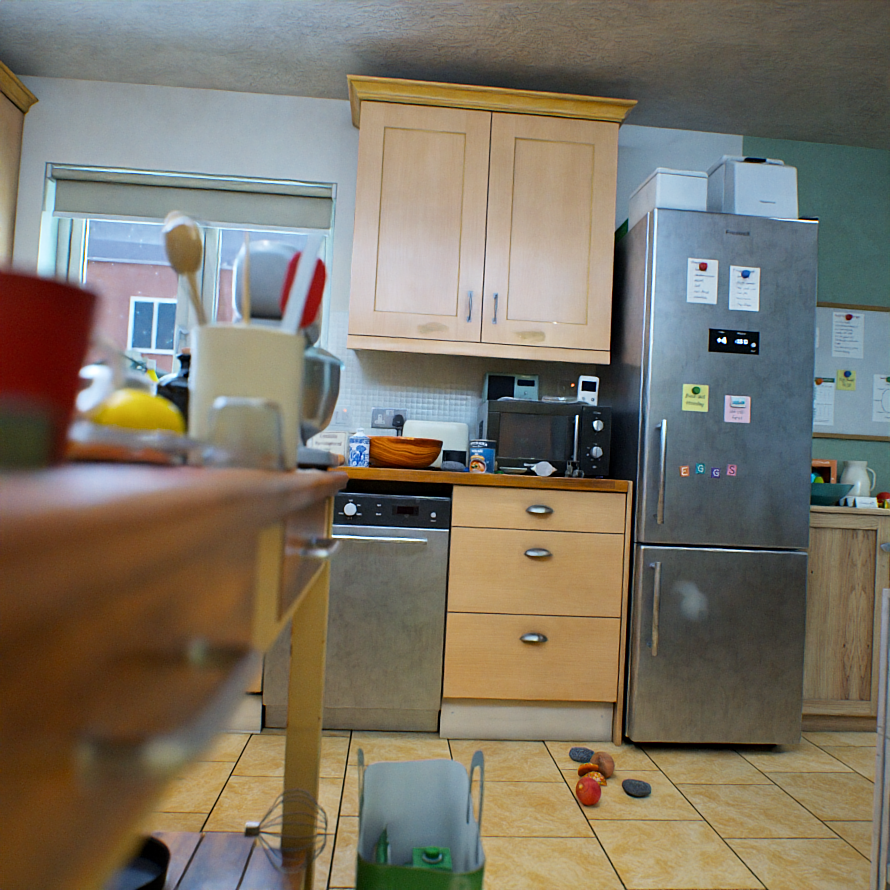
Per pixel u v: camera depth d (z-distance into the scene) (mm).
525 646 2460
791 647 2457
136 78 2963
